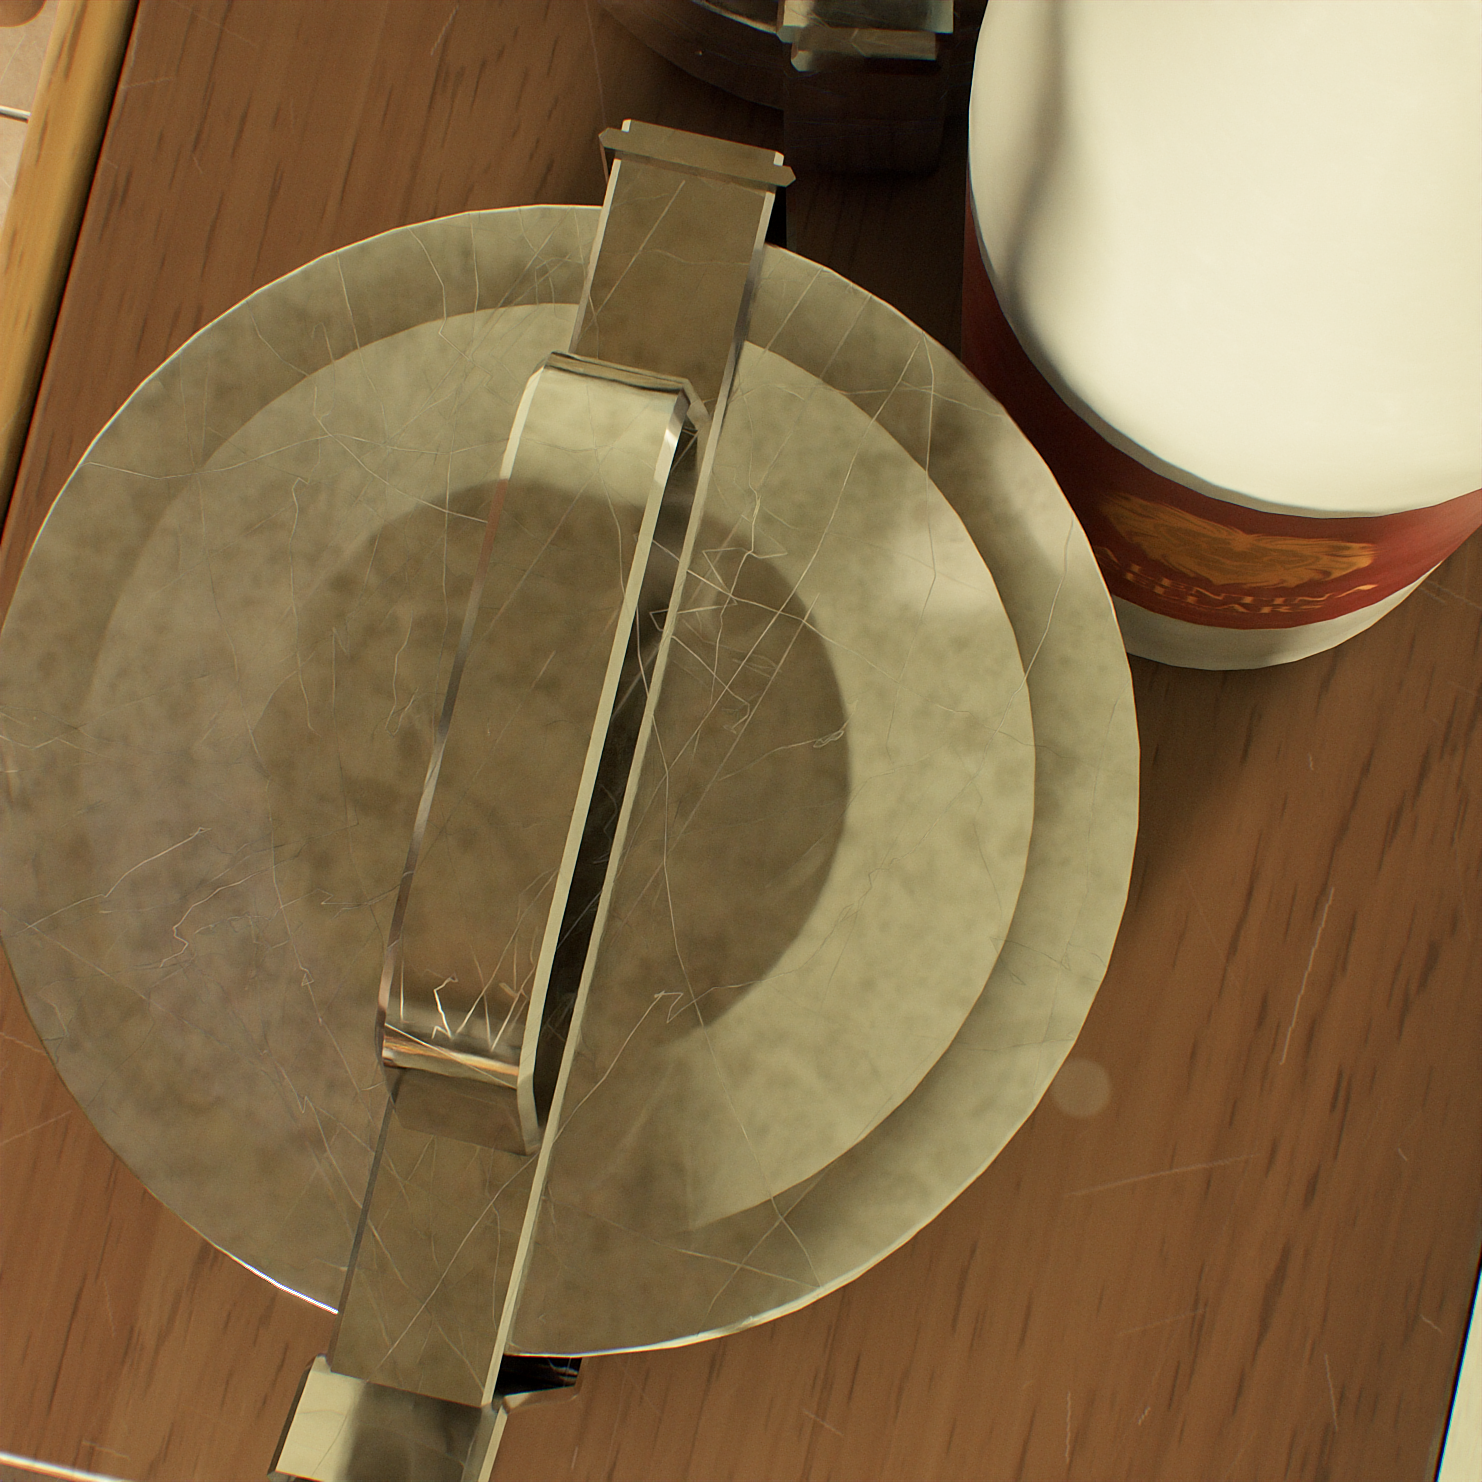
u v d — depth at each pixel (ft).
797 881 1.544
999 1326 2.004
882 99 1.935
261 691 1.557
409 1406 1.505
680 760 1.549
